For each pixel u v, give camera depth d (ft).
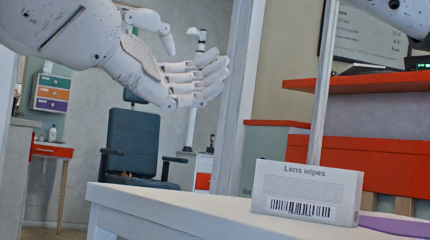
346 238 2.772
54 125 21.793
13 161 12.872
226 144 10.303
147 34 23.548
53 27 2.444
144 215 3.747
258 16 10.270
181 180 21.564
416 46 1.493
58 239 20.007
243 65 10.225
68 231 22.083
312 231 2.894
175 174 21.973
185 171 21.417
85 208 22.704
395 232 3.327
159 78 2.714
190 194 4.590
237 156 10.142
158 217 3.594
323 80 5.165
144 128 21.263
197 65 2.967
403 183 7.054
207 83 2.865
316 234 2.775
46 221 22.182
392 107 7.858
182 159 20.179
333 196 3.420
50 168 22.220
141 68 2.666
